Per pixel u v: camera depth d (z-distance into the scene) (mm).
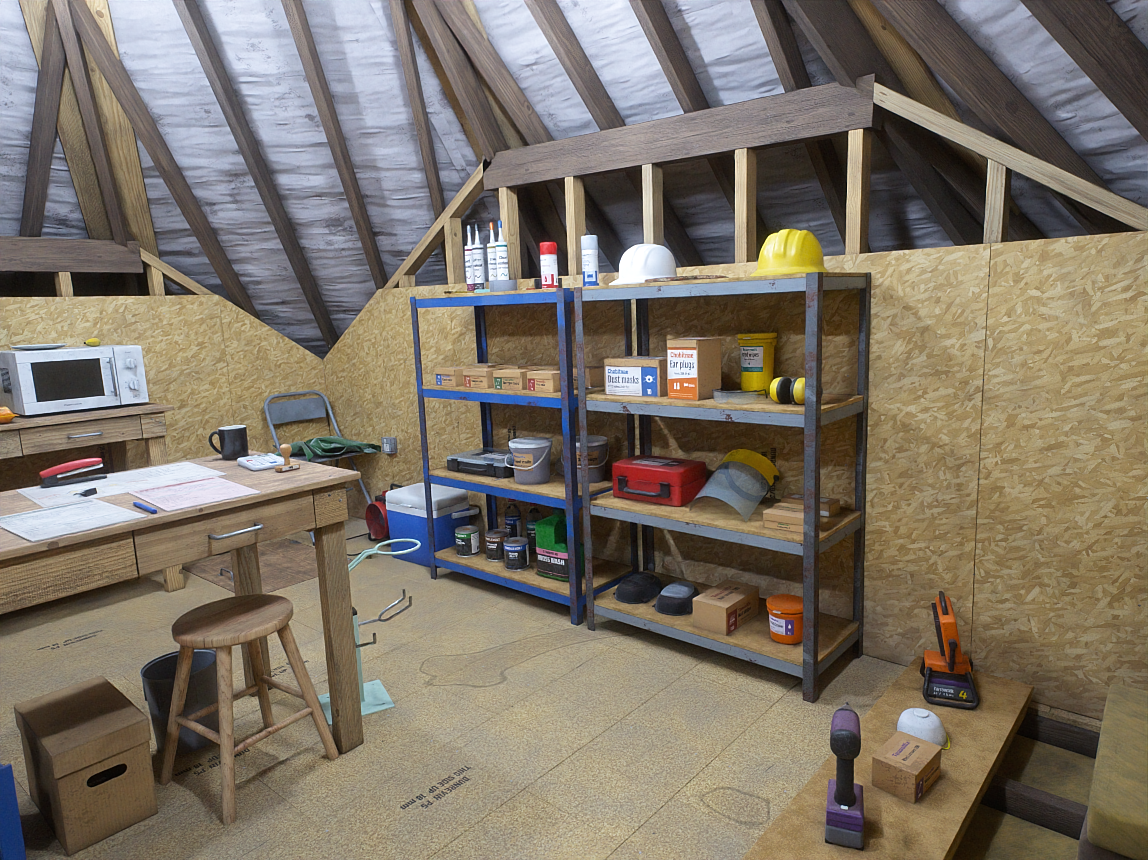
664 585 2990
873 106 2342
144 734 1896
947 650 2105
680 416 2477
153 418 3353
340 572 2097
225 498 1824
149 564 1703
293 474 2080
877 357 2431
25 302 3471
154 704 2162
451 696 2444
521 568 3220
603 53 2885
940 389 2323
